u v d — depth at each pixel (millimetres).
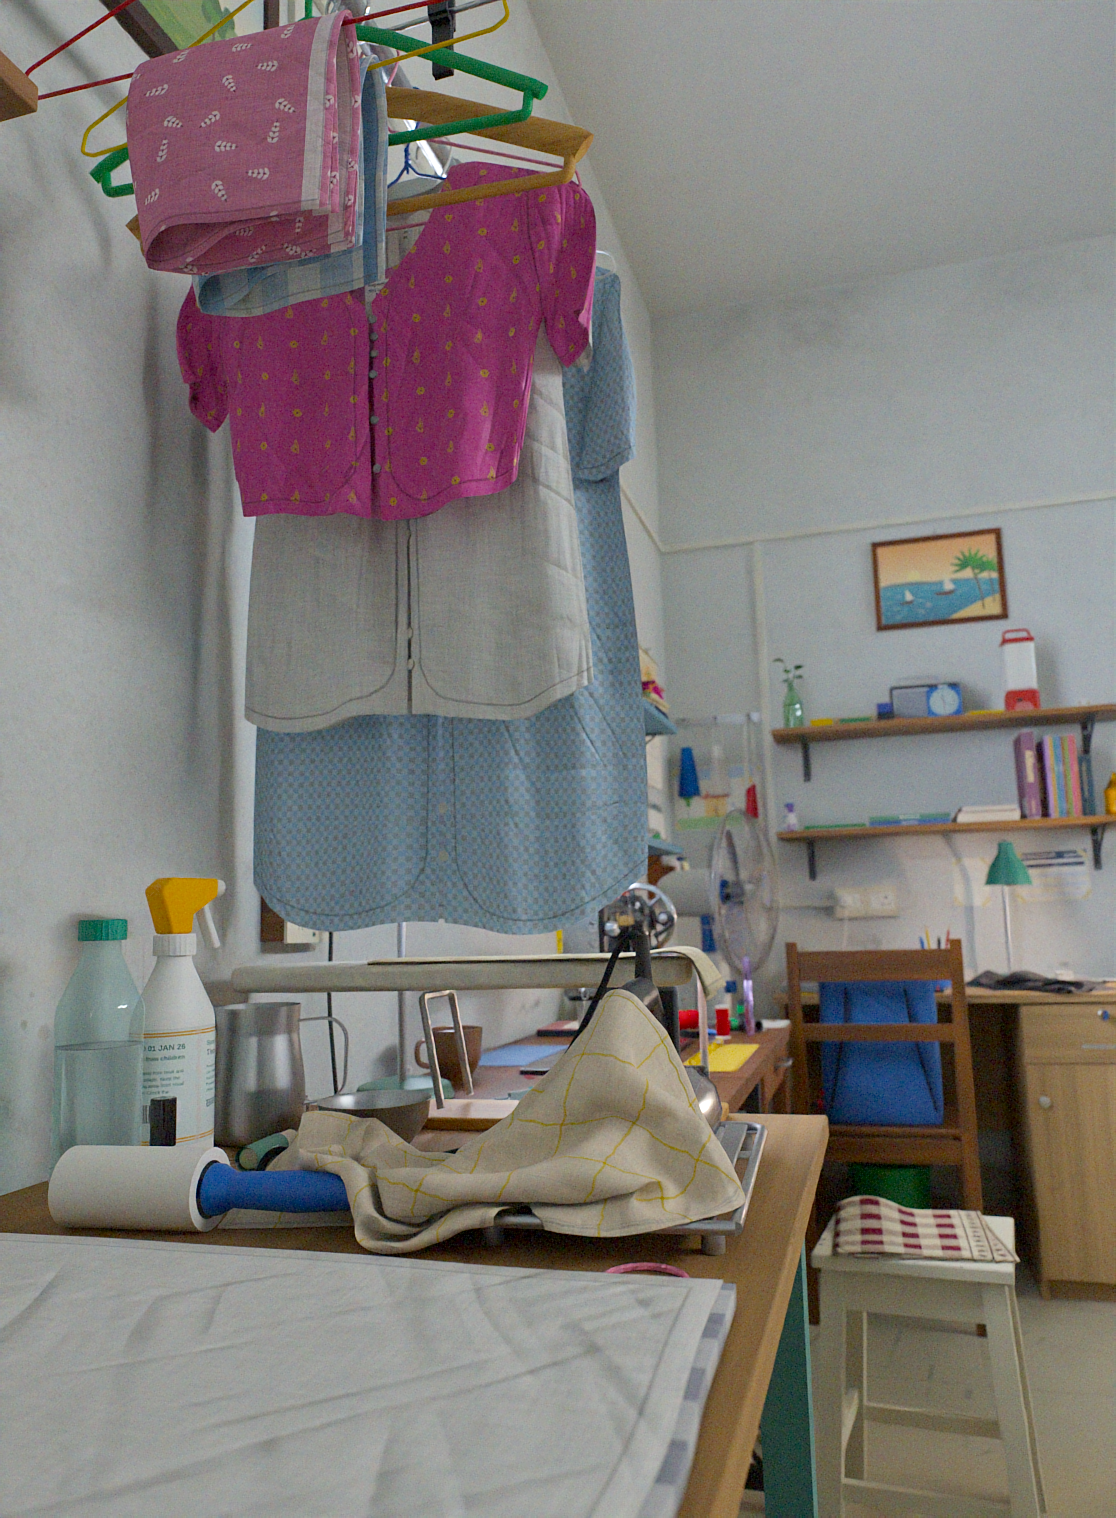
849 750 3480
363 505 984
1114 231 3432
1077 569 3354
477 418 970
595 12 2545
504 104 2297
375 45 1033
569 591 998
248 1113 946
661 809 3436
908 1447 1955
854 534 3561
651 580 3551
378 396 994
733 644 3629
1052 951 3242
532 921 1044
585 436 1096
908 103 2861
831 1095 2669
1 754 856
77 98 993
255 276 831
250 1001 1167
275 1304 500
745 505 3676
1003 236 3441
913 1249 1631
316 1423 380
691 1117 664
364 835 1096
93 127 924
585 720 1055
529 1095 729
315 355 1024
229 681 1168
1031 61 2731
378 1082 1282
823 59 2705
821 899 3436
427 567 1026
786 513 3633
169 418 1096
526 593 1006
